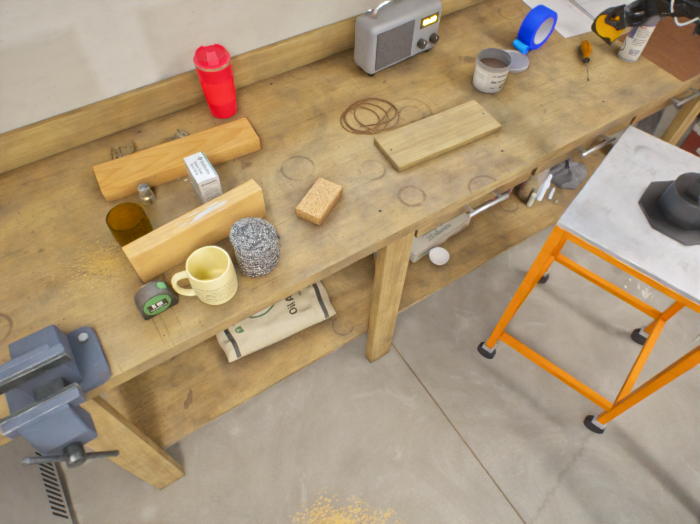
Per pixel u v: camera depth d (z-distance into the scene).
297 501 1.638
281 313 1.664
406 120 1.340
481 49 1.528
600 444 1.765
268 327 1.642
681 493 1.682
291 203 1.169
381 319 1.627
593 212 1.273
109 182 1.140
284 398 1.826
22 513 1.287
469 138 1.281
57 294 1.019
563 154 1.476
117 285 1.035
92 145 1.257
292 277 1.057
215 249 0.988
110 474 1.668
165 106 1.307
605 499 1.666
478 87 1.412
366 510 1.628
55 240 1.093
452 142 1.270
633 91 1.434
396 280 1.463
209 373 1.635
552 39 1.568
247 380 1.625
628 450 1.756
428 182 1.218
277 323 1.649
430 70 1.464
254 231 1.004
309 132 1.304
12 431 0.745
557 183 2.130
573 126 1.344
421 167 1.245
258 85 1.405
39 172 1.202
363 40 1.351
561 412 1.825
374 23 1.317
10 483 1.304
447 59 1.496
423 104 1.378
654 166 1.370
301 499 1.641
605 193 1.310
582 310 2.063
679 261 1.195
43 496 1.446
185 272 0.964
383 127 1.322
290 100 1.373
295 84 1.412
